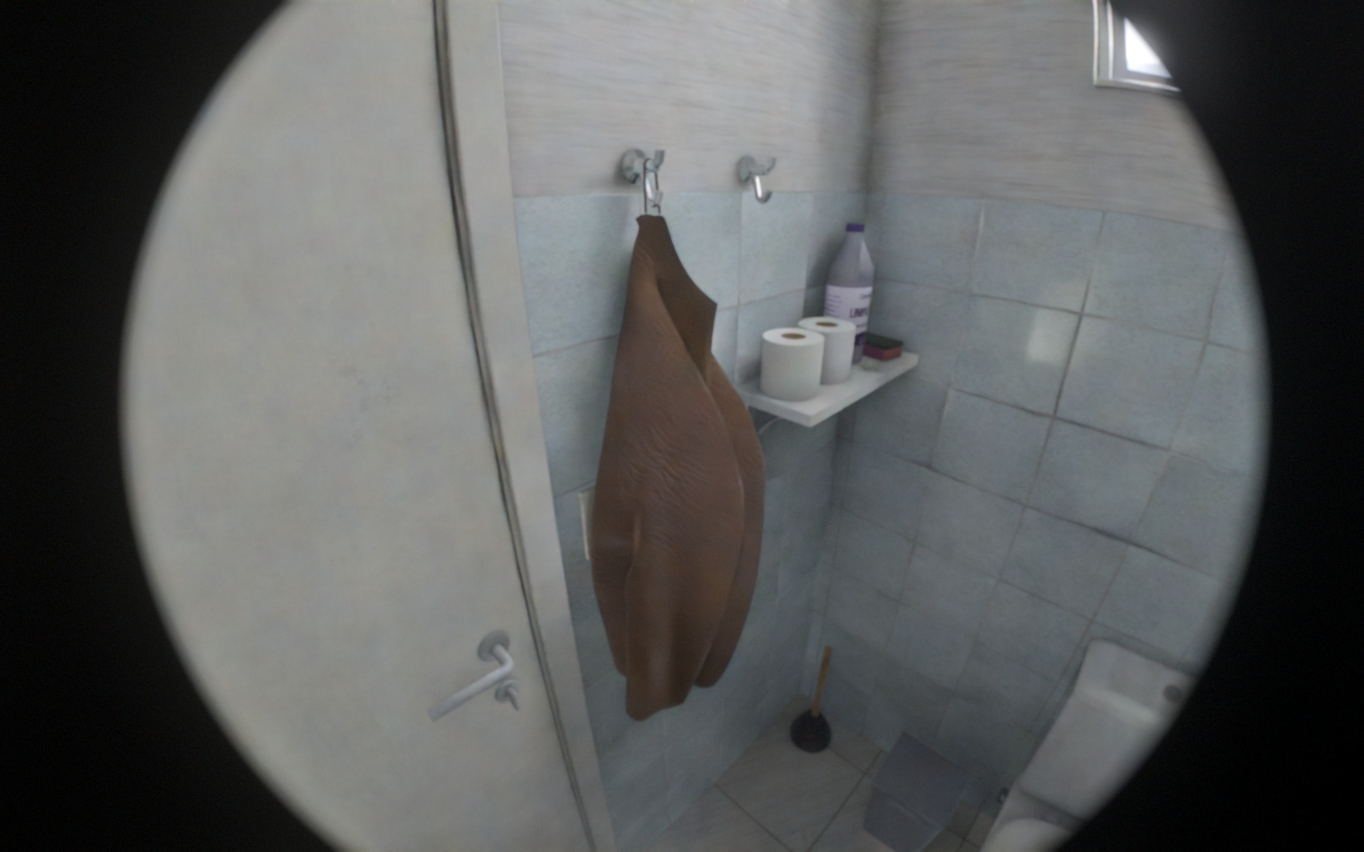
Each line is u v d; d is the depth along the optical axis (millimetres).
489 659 657
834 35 811
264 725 453
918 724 1341
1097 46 682
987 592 1092
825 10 776
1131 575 859
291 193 372
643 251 611
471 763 691
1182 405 737
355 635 516
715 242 750
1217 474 715
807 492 1234
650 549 706
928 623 1230
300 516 447
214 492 385
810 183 881
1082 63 693
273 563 437
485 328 525
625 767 1005
